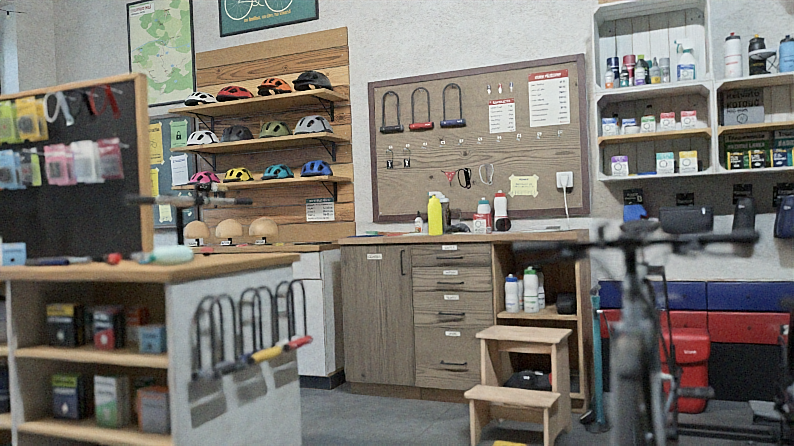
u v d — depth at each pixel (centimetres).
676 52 322.1
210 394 192.9
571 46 344.0
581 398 300.5
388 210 387.7
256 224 387.8
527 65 350.7
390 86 385.1
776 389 307.6
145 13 463.4
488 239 313.2
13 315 206.9
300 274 364.1
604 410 309.3
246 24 427.9
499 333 280.3
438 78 371.8
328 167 385.4
